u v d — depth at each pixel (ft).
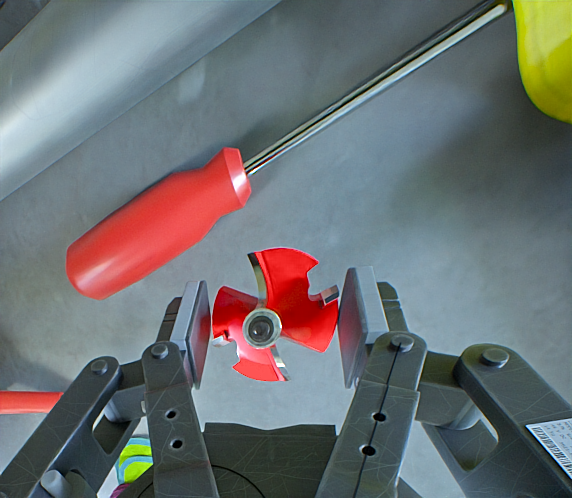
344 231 0.476
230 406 0.651
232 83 0.448
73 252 0.535
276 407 0.621
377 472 0.200
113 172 0.541
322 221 0.479
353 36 0.395
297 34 0.409
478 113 0.389
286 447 0.244
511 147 0.392
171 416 0.264
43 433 0.293
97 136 0.527
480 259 0.442
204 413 0.676
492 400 0.234
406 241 0.459
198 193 0.454
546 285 0.432
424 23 0.374
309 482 0.225
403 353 0.272
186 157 0.500
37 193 0.596
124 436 0.364
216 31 0.381
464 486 0.274
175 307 0.399
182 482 0.210
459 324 0.479
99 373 0.325
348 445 0.214
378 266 0.481
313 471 0.229
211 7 0.358
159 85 0.434
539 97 0.361
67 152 0.507
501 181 0.406
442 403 0.279
